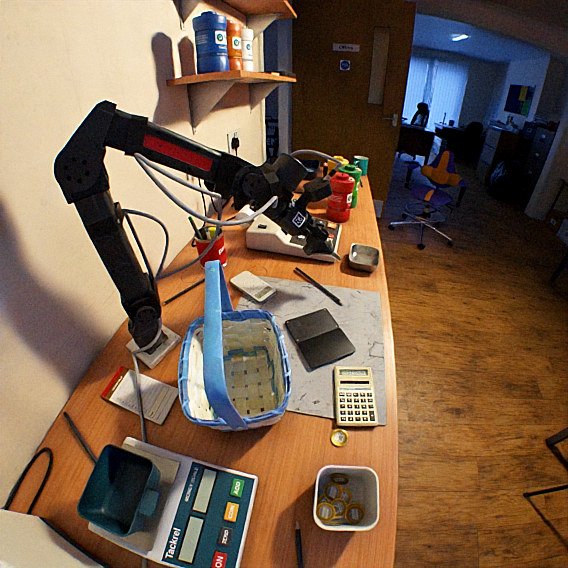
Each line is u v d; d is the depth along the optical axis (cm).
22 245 31.5
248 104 114.6
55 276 38.8
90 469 31.9
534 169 285.9
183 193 77.8
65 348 42.2
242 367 47.7
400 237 233.3
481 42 287.8
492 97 447.1
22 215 30.5
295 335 53.0
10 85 22.1
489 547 60.3
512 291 174.5
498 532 63.7
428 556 63.6
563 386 107.7
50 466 30.4
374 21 143.8
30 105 26.4
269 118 312.9
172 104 61.5
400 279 187.1
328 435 38.4
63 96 31.4
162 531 23.6
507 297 169.5
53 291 38.7
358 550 25.1
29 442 32.4
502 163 315.0
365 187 119.7
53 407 38.7
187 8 49.7
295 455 36.2
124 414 40.1
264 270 70.8
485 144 373.7
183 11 50.3
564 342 131.7
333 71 179.7
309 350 50.2
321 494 31.3
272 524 28.4
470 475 84.8
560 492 67.1
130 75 44.2
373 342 52.0
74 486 29.3
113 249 34.2
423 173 217.2
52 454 32.2
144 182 59.1
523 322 149.2
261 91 111.0
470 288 178.3
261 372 46.6
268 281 66.9
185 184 33.4
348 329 54.8
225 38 50.8
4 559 10.5
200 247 66.3
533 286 178.7
